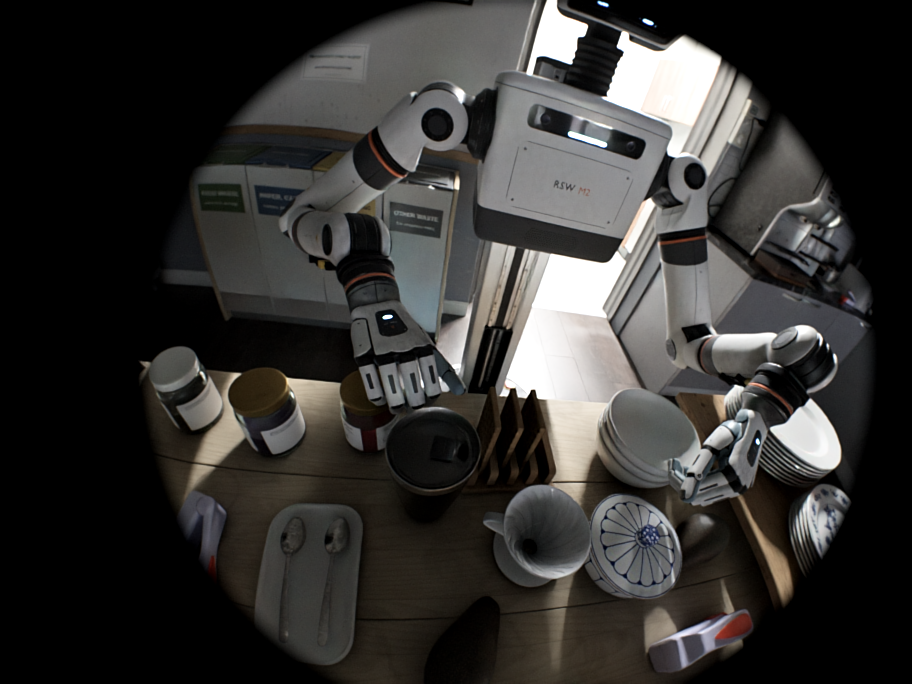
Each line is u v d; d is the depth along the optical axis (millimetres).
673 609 370
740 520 433
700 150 1553
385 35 1006
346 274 352
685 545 394
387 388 320
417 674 272
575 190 517
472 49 1089
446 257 1398
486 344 1141
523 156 476
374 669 265
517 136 456
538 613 341
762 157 1330
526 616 336
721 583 406
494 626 294
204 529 278
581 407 590
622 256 3431
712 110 1463
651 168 504
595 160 486
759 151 1344
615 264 3210
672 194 559
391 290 368
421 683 267
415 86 1161
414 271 1433
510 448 391
